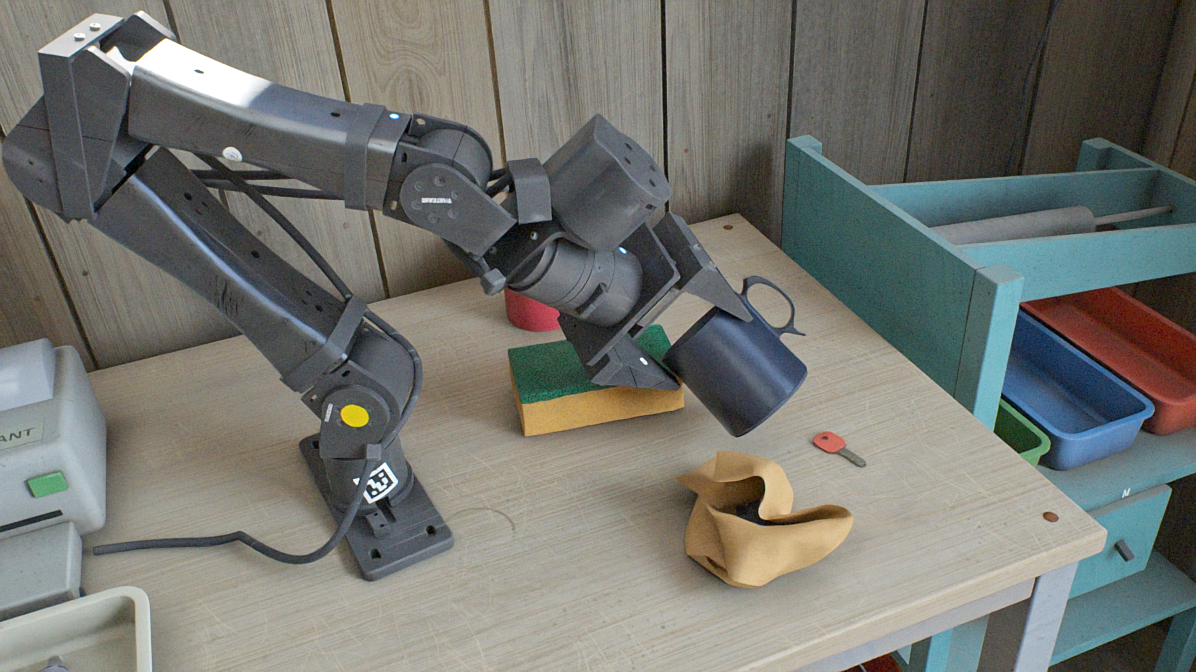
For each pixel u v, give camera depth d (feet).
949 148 4.399
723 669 2.310
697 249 2.516
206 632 2.490
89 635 2.470
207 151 2.193
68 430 2.668
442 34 3.346
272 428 3.135
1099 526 2.600
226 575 2.641
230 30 3.103
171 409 3.247
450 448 3.006
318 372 2.490
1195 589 4.467
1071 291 3.612
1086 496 3.737
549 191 2.213
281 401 3.247
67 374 2.870
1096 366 4.049
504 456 2.961
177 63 2.182
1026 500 2.691
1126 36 4.436
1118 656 5.363
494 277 2.293
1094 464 3.873
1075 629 4.329
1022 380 4.298
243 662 2.408
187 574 2.653
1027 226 3.839
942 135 4.347
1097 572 3.944
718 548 2.570
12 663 2.423
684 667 2.321
